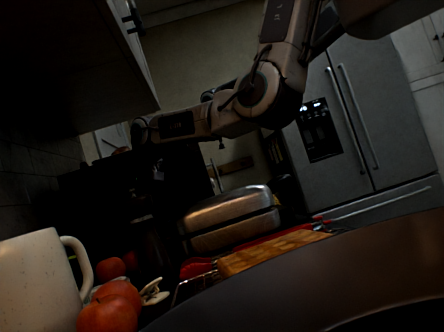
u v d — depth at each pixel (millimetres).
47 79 890
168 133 743
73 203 969
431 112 2648
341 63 2423
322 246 256
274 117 588
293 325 226
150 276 623
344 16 726
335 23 1030
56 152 1195
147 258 627
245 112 592
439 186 2444
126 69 985
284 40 579
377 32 840
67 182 973
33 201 926
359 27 760
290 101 588
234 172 3131
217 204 734
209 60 3199
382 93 2474
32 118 1074
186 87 3167
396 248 243
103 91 1092
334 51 2478
